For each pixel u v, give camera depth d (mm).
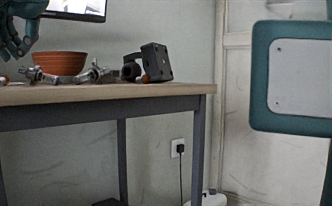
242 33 1391
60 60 568
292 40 173
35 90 399
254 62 189
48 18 804
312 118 172
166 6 1201
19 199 766
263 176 1374
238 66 1436
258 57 187
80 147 949
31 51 775
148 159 1207
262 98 188
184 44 1314
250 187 1426
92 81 553
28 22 385
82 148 955
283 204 1301
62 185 896
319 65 166
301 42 170
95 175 1004
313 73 168
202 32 1406
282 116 182
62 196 896
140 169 1176
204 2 1397
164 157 1281
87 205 980
